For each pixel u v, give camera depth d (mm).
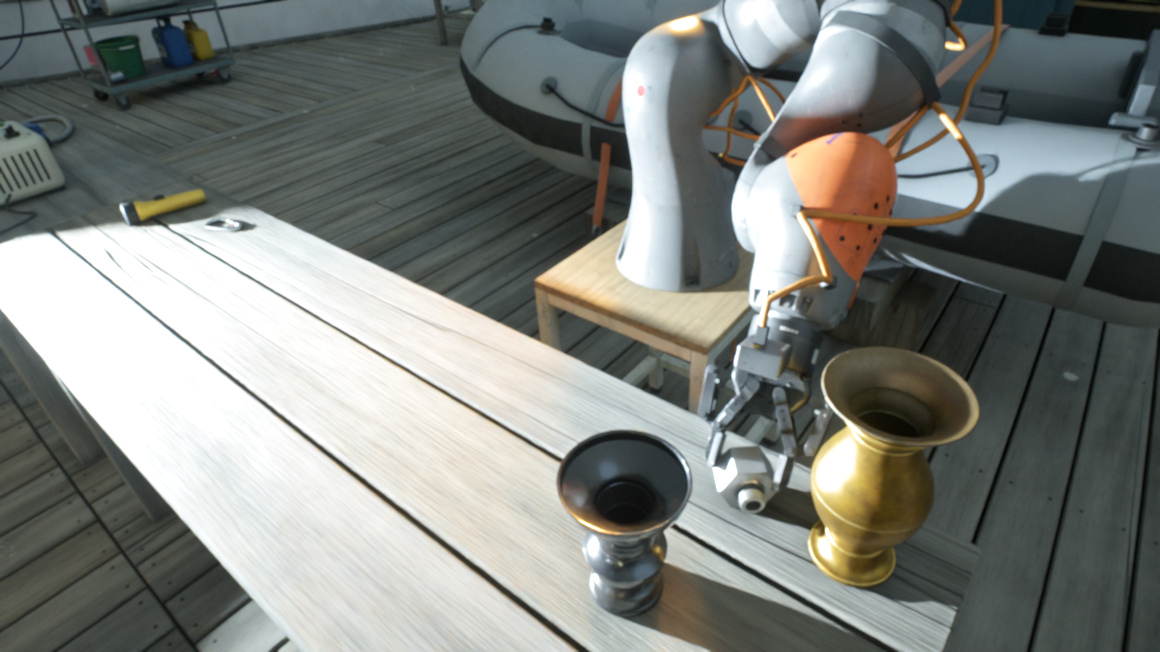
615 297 1189
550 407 833
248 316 1039
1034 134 1432
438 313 1023
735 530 667
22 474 1662
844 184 630
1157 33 1859
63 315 1067
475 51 2448
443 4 6883
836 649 560
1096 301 1391
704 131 1812
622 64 2057
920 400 548
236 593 1359
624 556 555
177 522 1517
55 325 1042
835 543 614
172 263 1201
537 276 2381
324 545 672
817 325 665
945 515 1445
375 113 4151
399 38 6104
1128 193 1294
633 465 577
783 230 655
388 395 866
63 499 1595
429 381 895
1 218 1516
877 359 564
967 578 609
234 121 4157
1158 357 1860
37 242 1304
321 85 4801
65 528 1513
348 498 723
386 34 6297
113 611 1341
